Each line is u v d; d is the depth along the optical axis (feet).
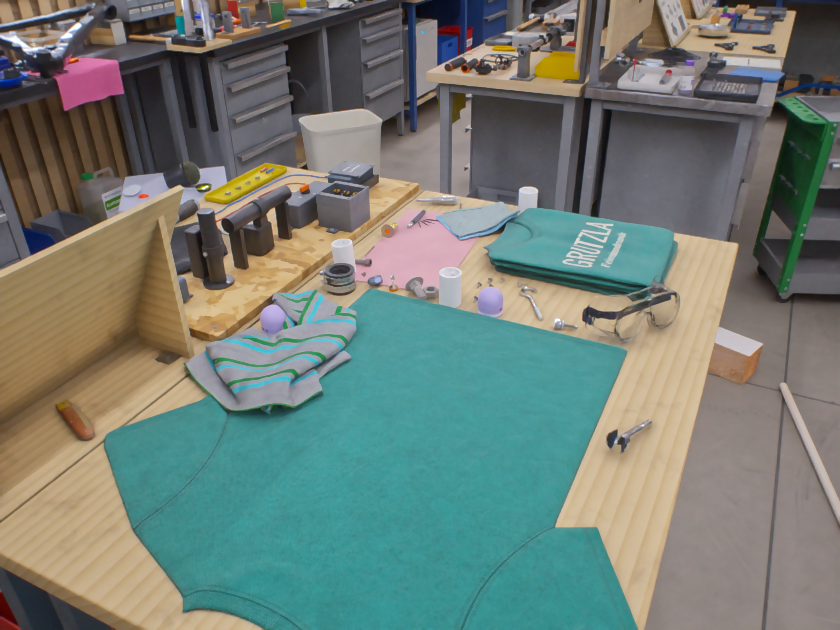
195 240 4.292
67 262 3.000
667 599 5.748
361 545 2.732
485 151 10.437
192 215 5.529
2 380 3.156
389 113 15.514
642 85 7.947
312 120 12.100
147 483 3.034
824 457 7.118
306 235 5.043
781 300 9.698
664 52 9.463
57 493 3.013
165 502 2.939
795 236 9.025
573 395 3.504
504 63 9.006
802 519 6.439
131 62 9.657
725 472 6.961
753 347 8.098
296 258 4.736
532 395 3.509
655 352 3.835
